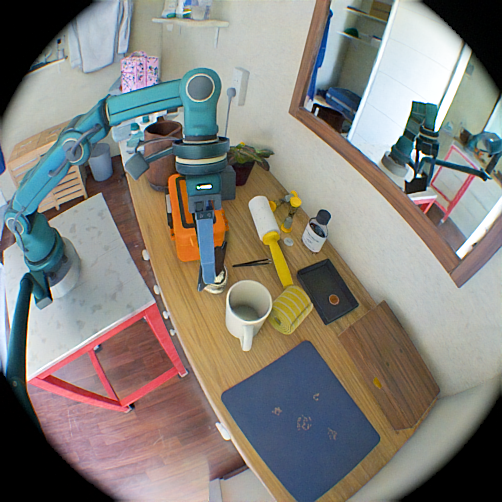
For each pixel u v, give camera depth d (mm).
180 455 905
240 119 890
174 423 1010
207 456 931
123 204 1817
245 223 667
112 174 2013
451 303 387
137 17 1228
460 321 370
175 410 1055
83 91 1438
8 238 1364
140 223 609
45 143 1238
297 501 281
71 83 1312
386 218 495
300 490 296
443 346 415
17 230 306
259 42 633
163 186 670
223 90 929
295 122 646
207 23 681
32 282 300
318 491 295
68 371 1003
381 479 294
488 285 303
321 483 307
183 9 757
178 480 811
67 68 1193
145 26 1331
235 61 781
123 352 1177
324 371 457
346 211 596
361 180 525
